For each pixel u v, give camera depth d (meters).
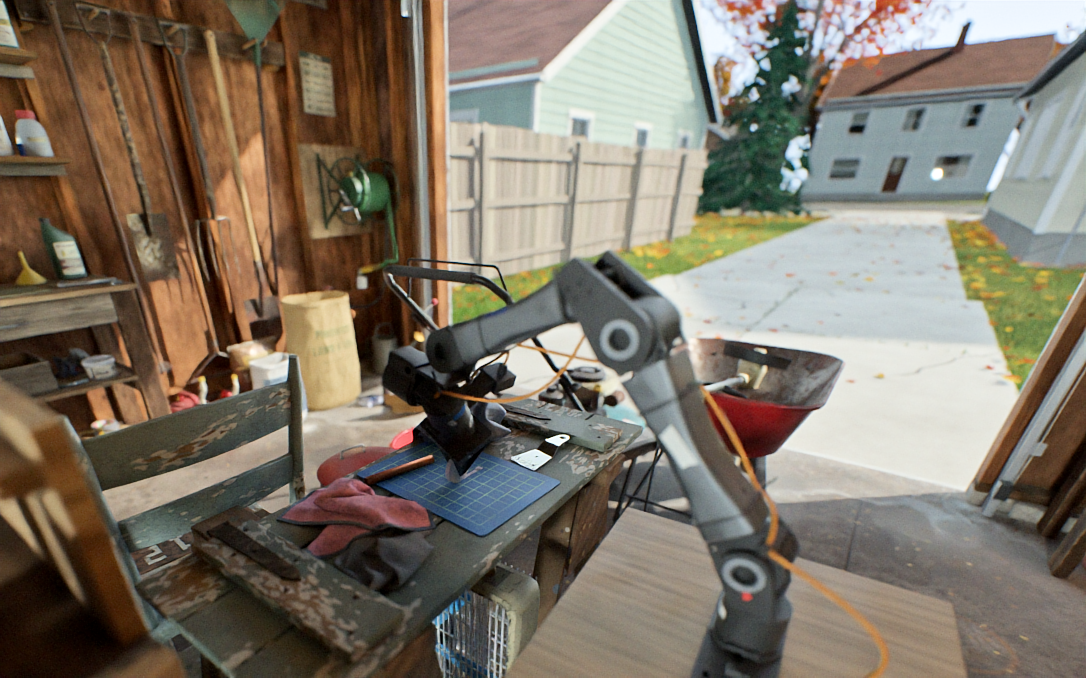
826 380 1.871
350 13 2.889
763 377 2.047
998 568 1.733
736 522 0.508
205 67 2.501
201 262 2.756
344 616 0.612
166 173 2.507
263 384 2.669
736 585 0.520
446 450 0.806
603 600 0.647
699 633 0.598
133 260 2.510
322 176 3.033
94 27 2.054
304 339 2.805
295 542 0.774
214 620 0.636
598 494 1.094
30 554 0.463
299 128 2.861
